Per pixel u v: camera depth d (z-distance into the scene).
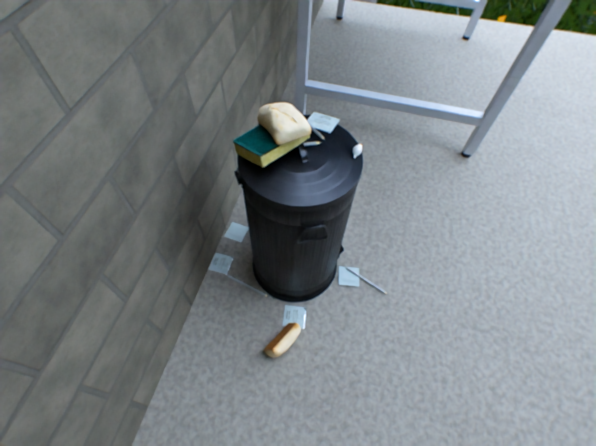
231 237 1.359
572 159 1.625
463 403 1.061
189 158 0.938
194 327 1.170
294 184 0.773
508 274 1.297
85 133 0.558
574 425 1.035
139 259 0.804
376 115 1.765
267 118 0.762
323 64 1.995
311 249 0.925
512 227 1.411
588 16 2.633
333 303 1.224
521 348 1.152
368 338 1.160
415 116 1.767
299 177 0.781
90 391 0.731
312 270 1.042
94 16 0.524
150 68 0.685
